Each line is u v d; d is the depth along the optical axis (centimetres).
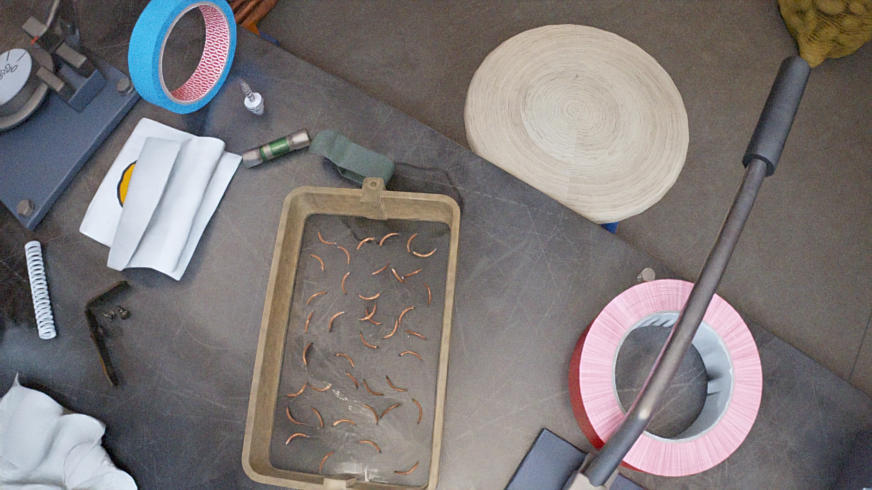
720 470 33.5
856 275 121.5
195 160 39.2
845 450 33.4
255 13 132.3
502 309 37.6
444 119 137.1
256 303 38.0
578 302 37.6
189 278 38.6
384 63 143.3
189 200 38.2
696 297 30.9
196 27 46.7
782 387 35.2
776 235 125.4
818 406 34.6
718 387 33.7
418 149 41.8
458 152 41.6
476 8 149.3
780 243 124.7
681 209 128.1
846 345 115.8
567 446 33.5
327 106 43.2
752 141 34.5
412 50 144.6
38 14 48.7
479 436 34.8
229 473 34.0
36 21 42.5
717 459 30.3
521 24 147.1
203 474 34.0
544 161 70.3
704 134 135.0
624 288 37.9
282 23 149.3
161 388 35.9
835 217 126.8
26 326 37.4
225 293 38.2
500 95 73.7
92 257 39.3
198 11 47.4
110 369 36.0
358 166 39.3
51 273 38.9
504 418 35.1
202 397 35.7
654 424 34.7
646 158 70.3
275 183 41.1
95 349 36.9
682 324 30.4
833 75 141.7
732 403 31.4
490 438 34.7
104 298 37.7
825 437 33.8
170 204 38.5
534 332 37.0
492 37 145.7
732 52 144.0
